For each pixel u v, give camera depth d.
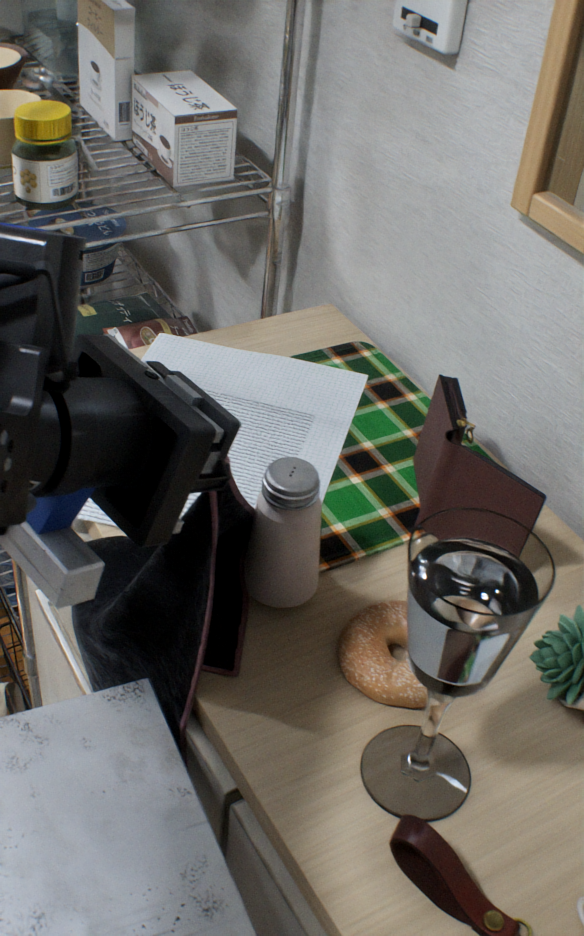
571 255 0.761
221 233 1.300
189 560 0.653
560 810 0.616
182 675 0.672
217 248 1.323
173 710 0.685
